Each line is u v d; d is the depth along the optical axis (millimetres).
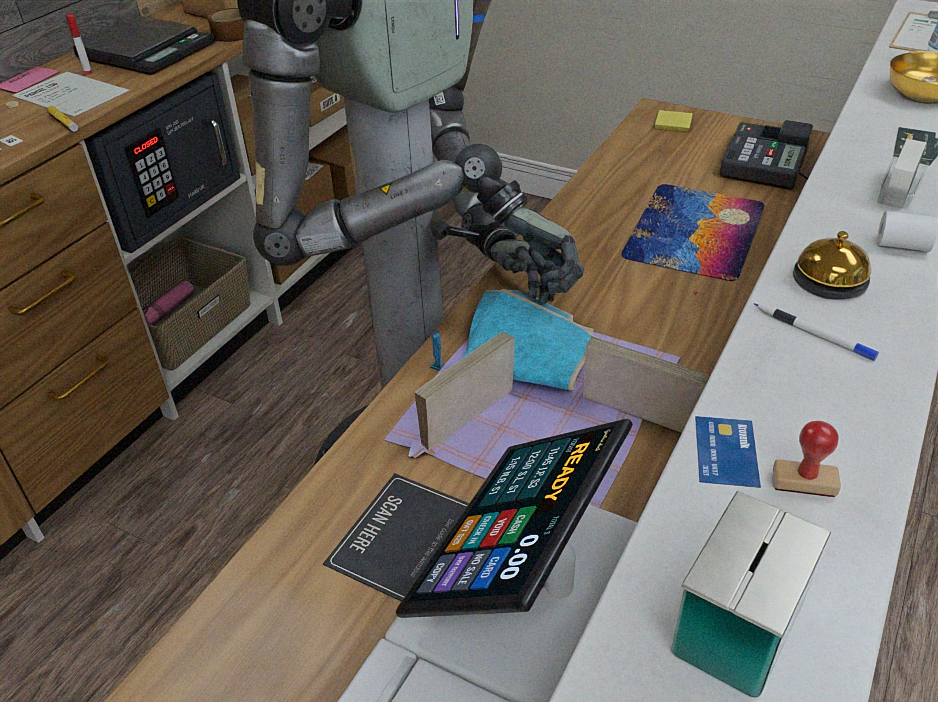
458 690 868
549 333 1347
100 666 1833
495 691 870
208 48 2139
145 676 994
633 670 658
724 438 835
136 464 2267
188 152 2144
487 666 887
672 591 709
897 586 1920
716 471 804
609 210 1722
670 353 1391
